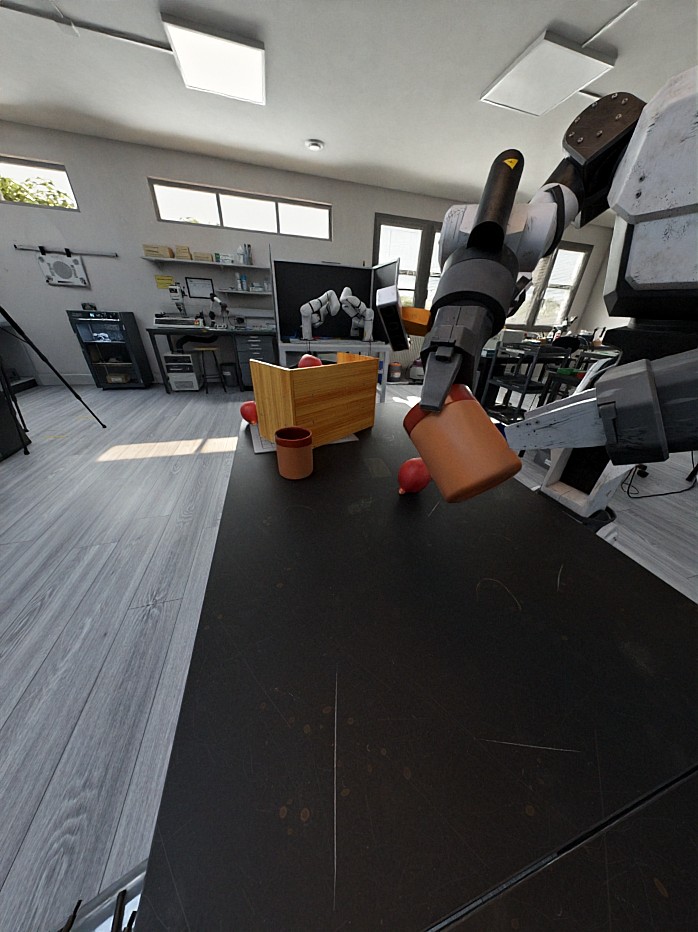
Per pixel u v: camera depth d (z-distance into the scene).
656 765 0.246
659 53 1.743
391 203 3.900
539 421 0.205
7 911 0.546
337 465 0.695
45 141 2.852
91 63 2.023
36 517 1.519
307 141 2.826
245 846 0.200
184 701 0.271
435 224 4.171
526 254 0.319
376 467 0.695
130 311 3.681
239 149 3.047
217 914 0.177
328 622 0.345
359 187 3.720
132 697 0.849
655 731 0.266
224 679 0.288
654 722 0.272
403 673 0.300
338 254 4.016
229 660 0.304
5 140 2.784
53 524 1.477
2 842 0.615
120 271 3.471
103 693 0.854
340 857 0.197
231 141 2.905
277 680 0.289
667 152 0.380
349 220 3.861
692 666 0.319
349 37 1.737
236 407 3.295
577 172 0.492
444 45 1.759
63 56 1.976
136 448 2.275
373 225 3.965
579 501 0.620
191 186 3.336
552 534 0.505
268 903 0.181
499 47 1.754
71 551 1.326
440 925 0.553
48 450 2.182
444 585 0.400
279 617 0.348
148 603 1.115
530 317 5.317
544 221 0.300
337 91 2.171
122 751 0.746
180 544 1.393
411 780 0.231
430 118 2.420
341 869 0.193
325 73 2.011
